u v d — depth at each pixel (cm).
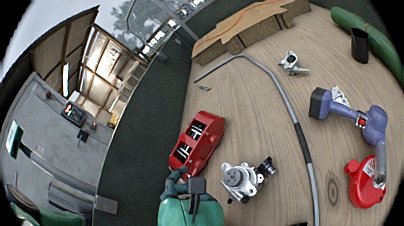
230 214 31.1
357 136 15.7
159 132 57.5
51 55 89.0
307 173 23.4
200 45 88.2
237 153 40.5
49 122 72.7
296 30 45.1
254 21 55.2
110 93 319.4
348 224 7.7
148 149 49.7
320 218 15.0
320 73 30.2
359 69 17.3
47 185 50.2
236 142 42.9
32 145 46.4
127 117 46.8
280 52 47.2
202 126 49.3
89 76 262.1
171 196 16.8
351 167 12.8
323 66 29.8
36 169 43.8
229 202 26.7
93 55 213.1
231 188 26.8
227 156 42.5
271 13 48.5
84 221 22.3
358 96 17.4
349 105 19.3
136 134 47.7
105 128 142.6
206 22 99.0
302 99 32.6
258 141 37.6
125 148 41.8
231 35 62.9
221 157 43.9
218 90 63.8
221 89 62.6
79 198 34.1
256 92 47.1
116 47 210.1
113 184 33.1
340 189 14.8
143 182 42.2
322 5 32.7
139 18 3300.6
